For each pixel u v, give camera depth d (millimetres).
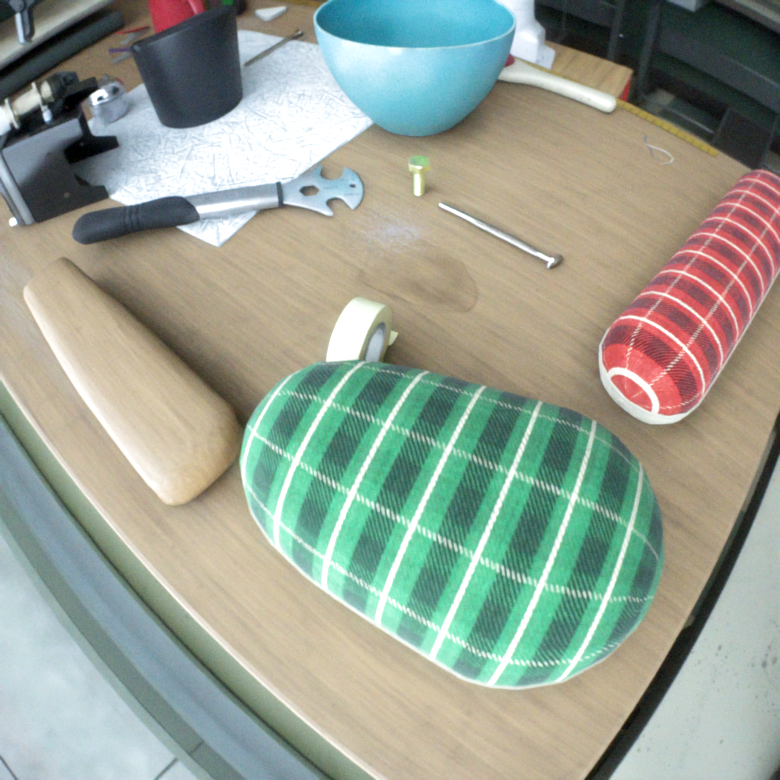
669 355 321
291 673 297
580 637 233
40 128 423
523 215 466
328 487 263
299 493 266
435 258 442
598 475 260
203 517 344
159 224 456
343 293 427
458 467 262
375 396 284
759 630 416
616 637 240
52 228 492
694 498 338
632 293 422
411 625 252
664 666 578
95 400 338
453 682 293
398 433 272
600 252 444
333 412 278
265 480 274
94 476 359
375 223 464
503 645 236
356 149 518
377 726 282
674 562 319
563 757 267
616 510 250
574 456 266
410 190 484
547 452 267
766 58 1732
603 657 249
